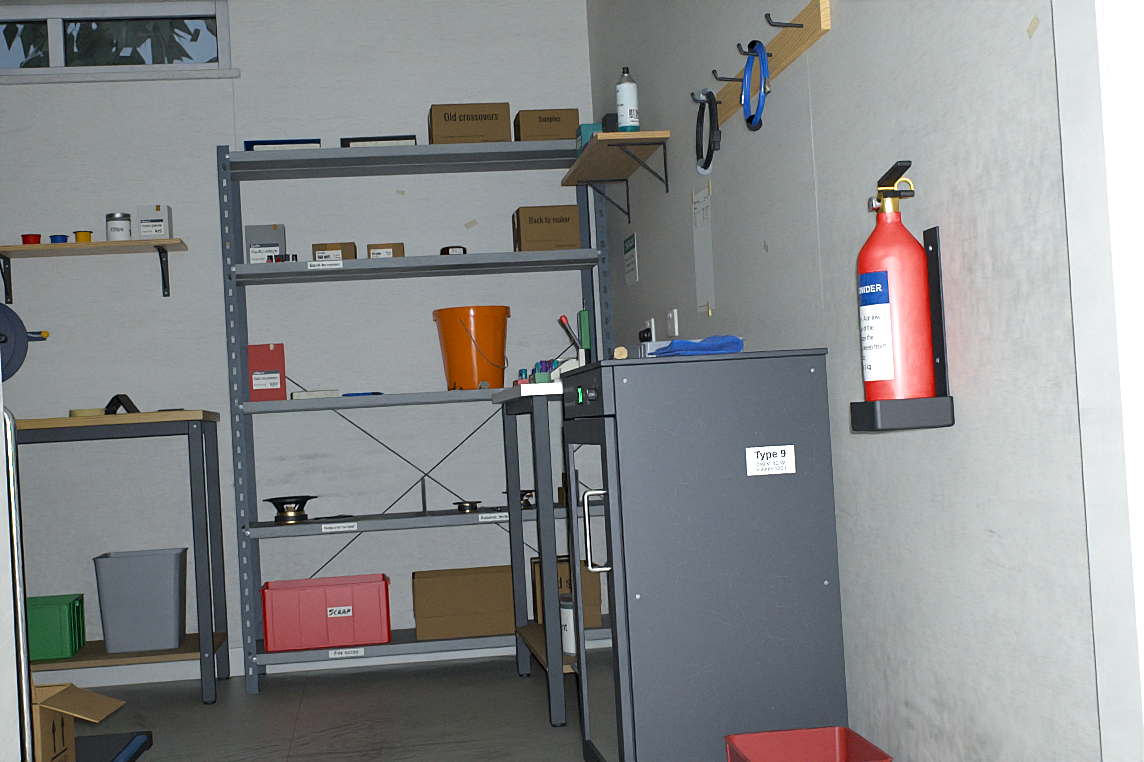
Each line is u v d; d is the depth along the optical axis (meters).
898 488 2.659
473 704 4.647
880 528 2.764
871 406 2.367
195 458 4.947
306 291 5.583
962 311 2.335
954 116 2.324
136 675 5.459
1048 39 2.001
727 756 2.841
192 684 5.366
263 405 5.128
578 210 5.379
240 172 5.342
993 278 2.215
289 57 5.601
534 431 4.233
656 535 2.918
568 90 5.722
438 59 5.666
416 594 5.229
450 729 4.277
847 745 2.858
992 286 2.220
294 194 5.588
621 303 5.334
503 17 5.700
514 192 5.686
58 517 5.454
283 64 5.597
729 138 3.699
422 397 5.193
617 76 5.166
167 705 4.956
